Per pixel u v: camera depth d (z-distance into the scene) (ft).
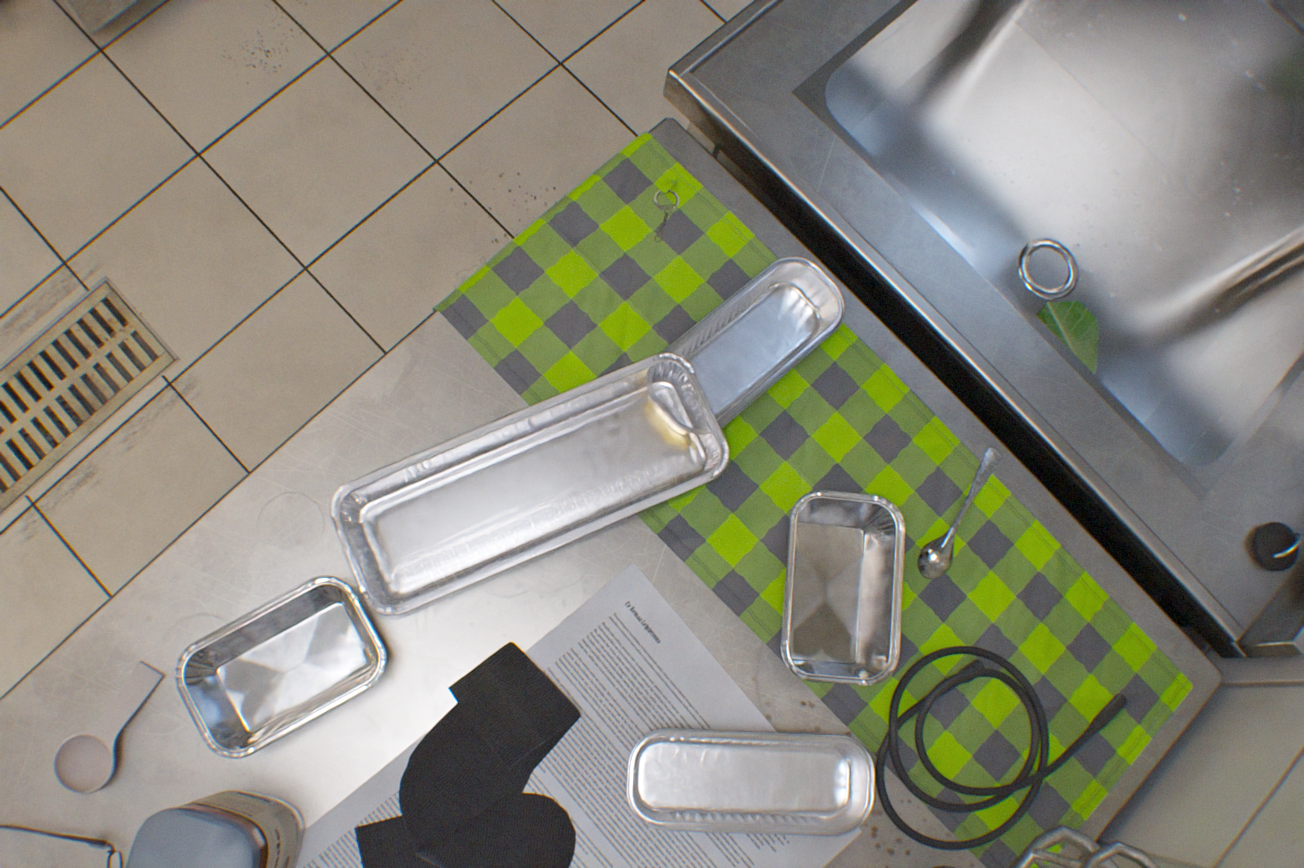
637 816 2.708
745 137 3.200
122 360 5.750
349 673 2.827
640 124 6.340
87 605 5.463
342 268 5.977
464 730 2.815
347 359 5.874
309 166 6.083
